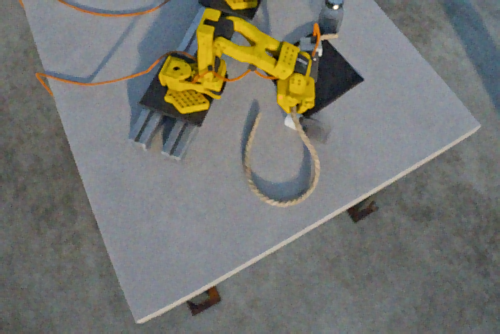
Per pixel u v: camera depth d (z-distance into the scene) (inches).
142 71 38.61
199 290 29.81
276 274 57.52
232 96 37.21
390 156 34.34
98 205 32.76
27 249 59.21
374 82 37.68
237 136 35.36
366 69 38.35
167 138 35.38
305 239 59.68
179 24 41.15
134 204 32.77
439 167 64.41
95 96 37.42
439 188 62.83
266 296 56.18
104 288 56.78
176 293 29.65
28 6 42.55
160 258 30.83
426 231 59.84
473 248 58.34
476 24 77.36
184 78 33.26
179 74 32.98
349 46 39.59
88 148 35.06
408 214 61.09
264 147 34.85
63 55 39.59
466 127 35.44
